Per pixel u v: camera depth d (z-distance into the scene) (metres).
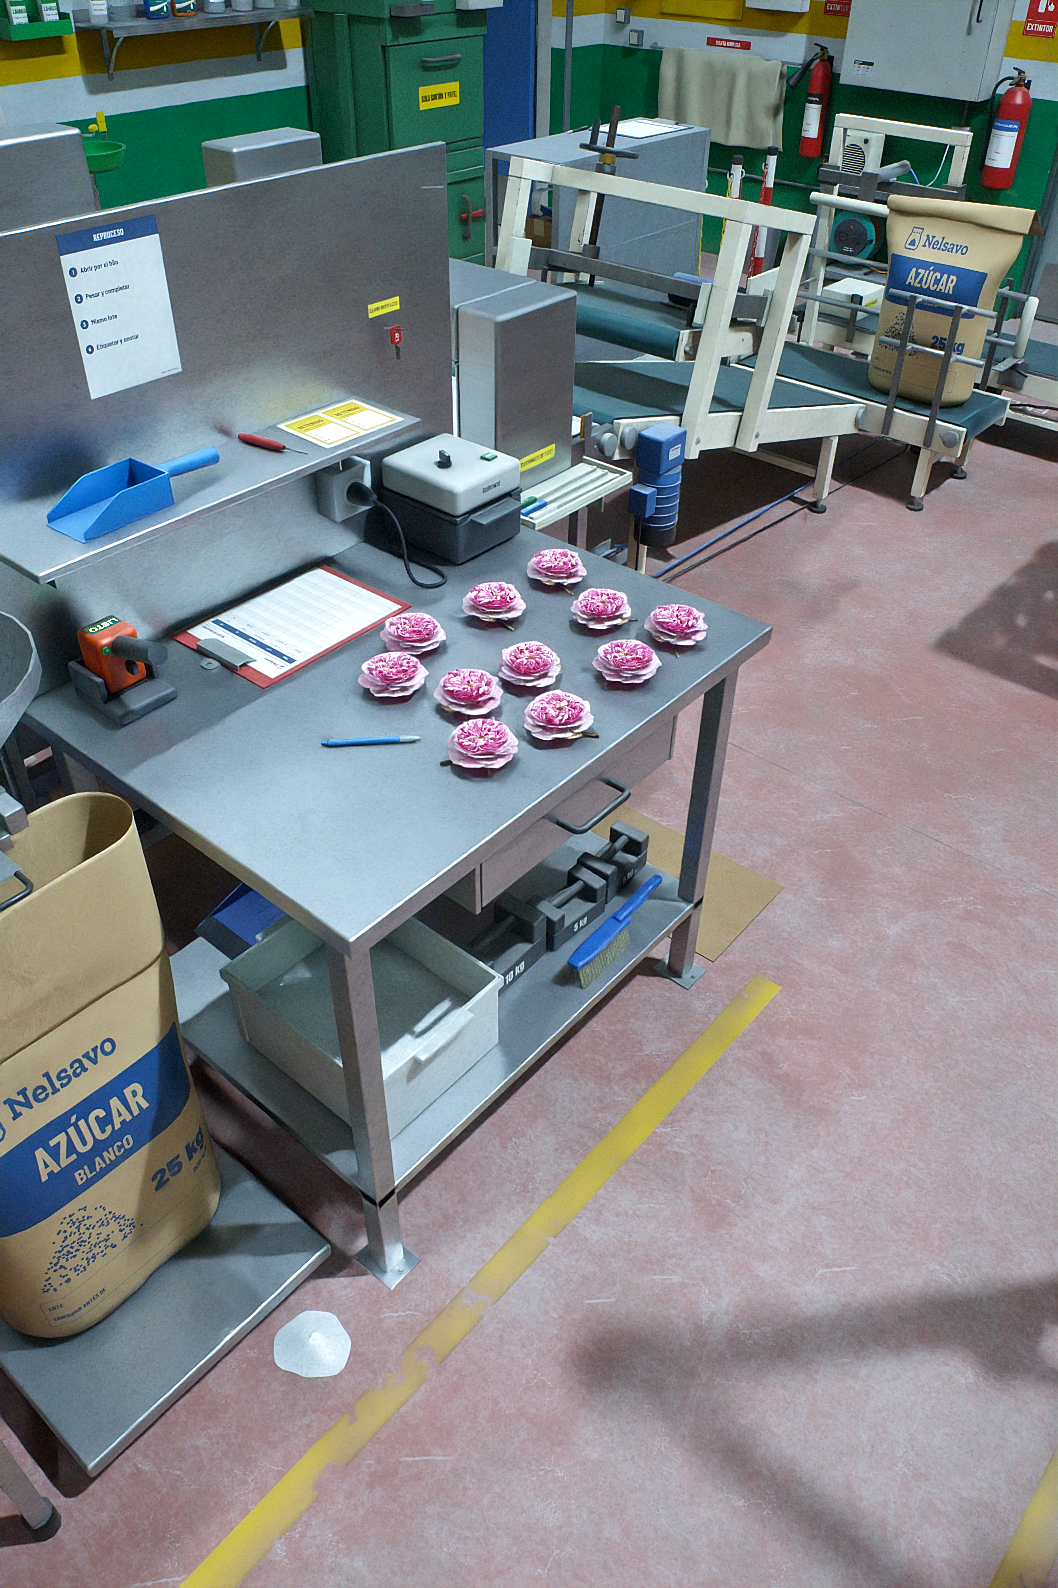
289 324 1.766
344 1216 1.990
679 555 3.864
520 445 2.477
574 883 2.202
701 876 2.242
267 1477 1.665
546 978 2.120
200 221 1.578
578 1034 2.304
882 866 2.695
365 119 5.119
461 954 1.937
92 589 1.699
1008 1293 1.895
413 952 2.047
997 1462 1.691
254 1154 2.082
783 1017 2.343
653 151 3.912
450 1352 1.810
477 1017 1.897
